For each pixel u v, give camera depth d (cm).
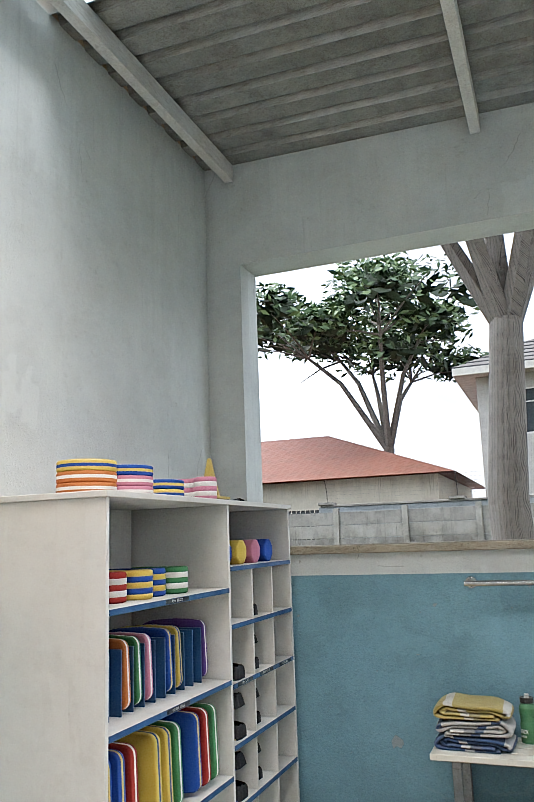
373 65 320.9
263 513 357.7
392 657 334.3
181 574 263.9
